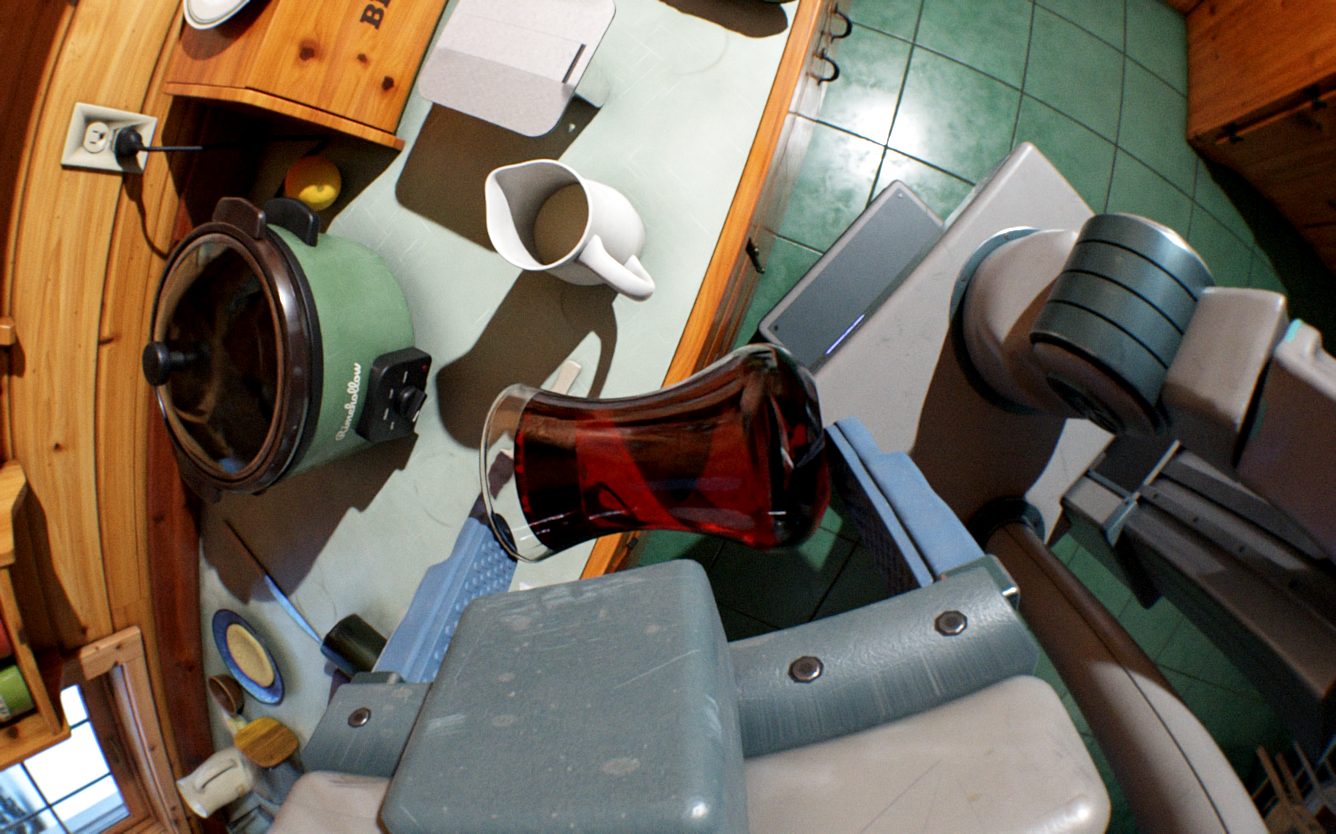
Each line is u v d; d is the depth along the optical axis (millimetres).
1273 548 119
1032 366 306
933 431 416
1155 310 179
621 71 462
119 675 676
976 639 53
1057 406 303
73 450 529
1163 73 757
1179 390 163
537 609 62
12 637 349
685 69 441
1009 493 392
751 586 1360
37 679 372
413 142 546
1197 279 162
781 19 405
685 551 1416
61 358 482
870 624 64
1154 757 103
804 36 400
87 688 678
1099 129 893
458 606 127
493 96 419
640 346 484
